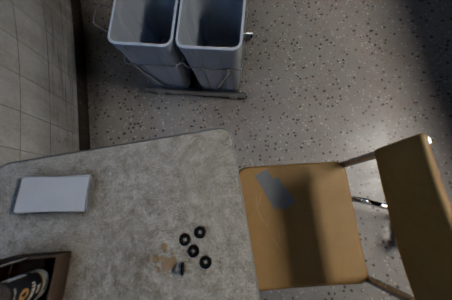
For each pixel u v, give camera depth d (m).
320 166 0.935
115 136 1.535
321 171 0.931
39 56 1.269
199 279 0.646
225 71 1.252
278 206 0.916
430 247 0.602
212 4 1.330
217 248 0.657
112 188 0.711
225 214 0.673
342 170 0.927
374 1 1.587
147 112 1.553
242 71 1.562
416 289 0.662
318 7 1.610
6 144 1.016
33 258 0.644
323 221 0.896
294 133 1.457
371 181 1.373
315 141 1.439
